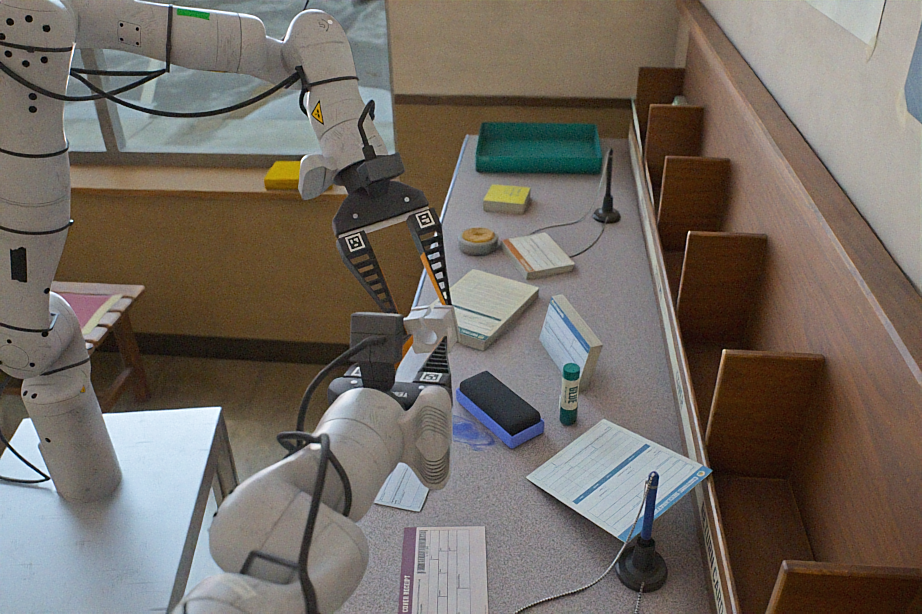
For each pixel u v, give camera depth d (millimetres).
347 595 494
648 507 820
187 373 2819
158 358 2902
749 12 1308
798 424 910
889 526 677
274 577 479
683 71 1872
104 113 2609
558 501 980
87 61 2515
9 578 1029
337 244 896
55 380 1063
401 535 937
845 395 796
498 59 2183
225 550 480
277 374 2804
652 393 1159
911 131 695
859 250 729
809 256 927
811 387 880
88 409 1091
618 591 862
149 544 1078
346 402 634
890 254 730
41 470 1207
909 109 698
